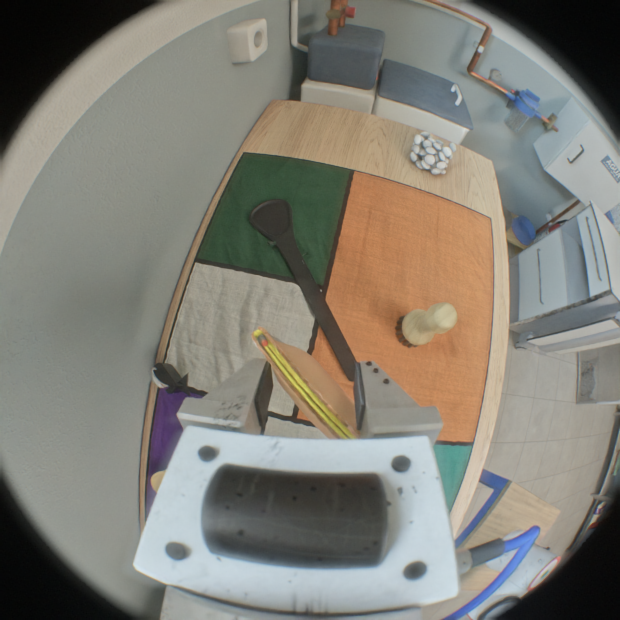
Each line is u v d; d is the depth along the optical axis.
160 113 0.214
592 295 0.602
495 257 0.446
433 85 0.552
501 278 0.438
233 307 0.404
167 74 0.179
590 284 0.618
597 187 0.565
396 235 0.440
